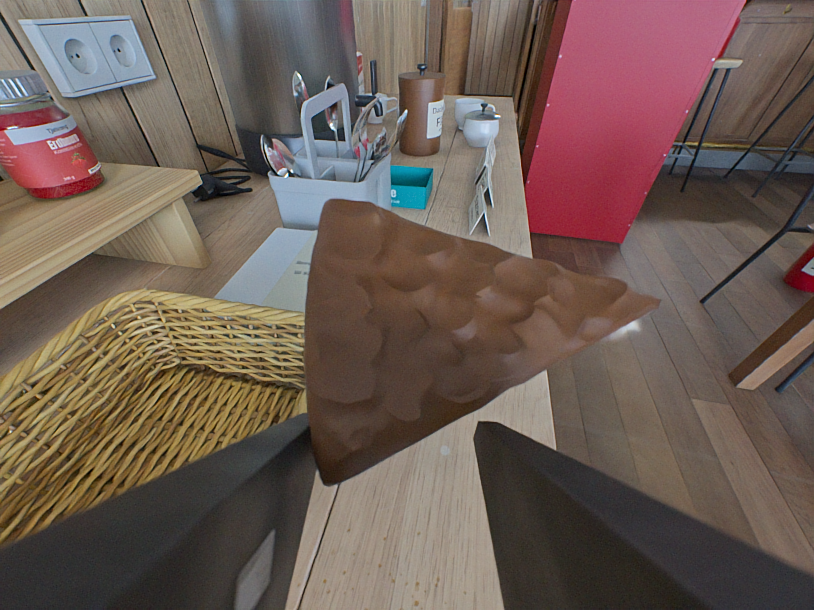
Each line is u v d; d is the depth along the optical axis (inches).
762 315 59.95
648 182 67.36
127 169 16.55
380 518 9.43
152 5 22.31
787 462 41.05
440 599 8.15
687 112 58.81
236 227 21.72
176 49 24.45
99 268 18.51
